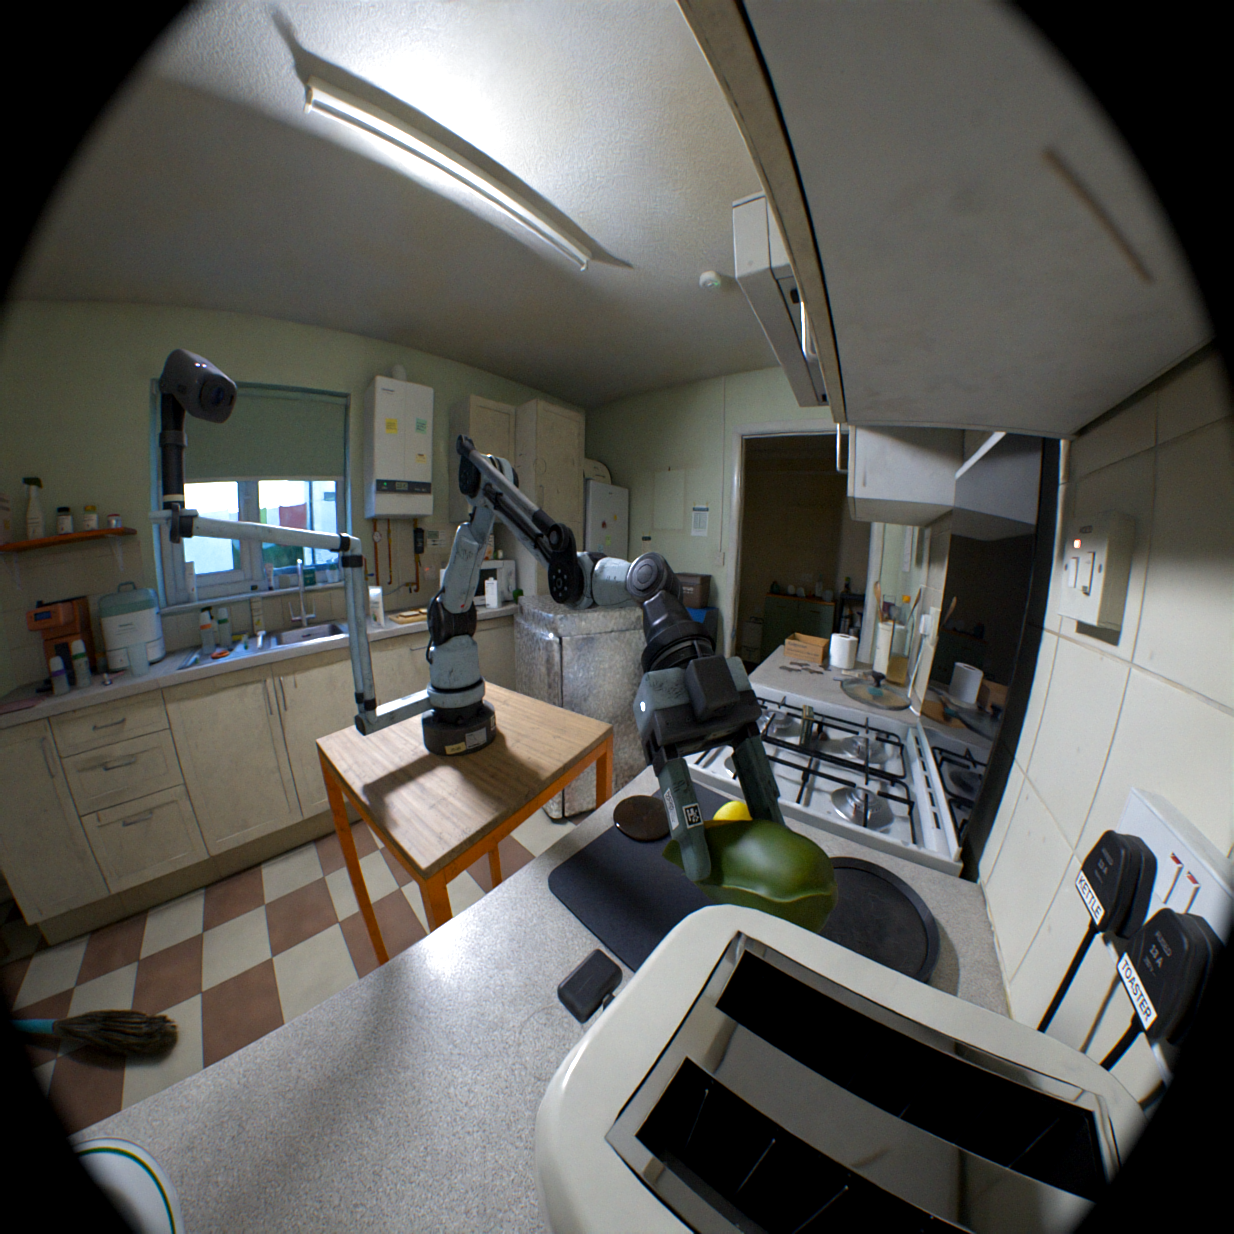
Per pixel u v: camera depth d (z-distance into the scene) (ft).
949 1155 0.173
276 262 3.271
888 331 0.657
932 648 2.882
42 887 1.537
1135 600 0.442
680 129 2.439
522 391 9.226
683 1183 0.225
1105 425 0.519
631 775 6.840
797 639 5.009
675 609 1.049
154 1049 1.532
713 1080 0.320
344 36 1.189
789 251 0.522
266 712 4.261
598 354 7.606
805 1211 0.235
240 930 3.228
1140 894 0.260
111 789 2.453
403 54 1.498
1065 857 0.598
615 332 6.659
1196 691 0.243
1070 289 0.287
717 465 8.733
